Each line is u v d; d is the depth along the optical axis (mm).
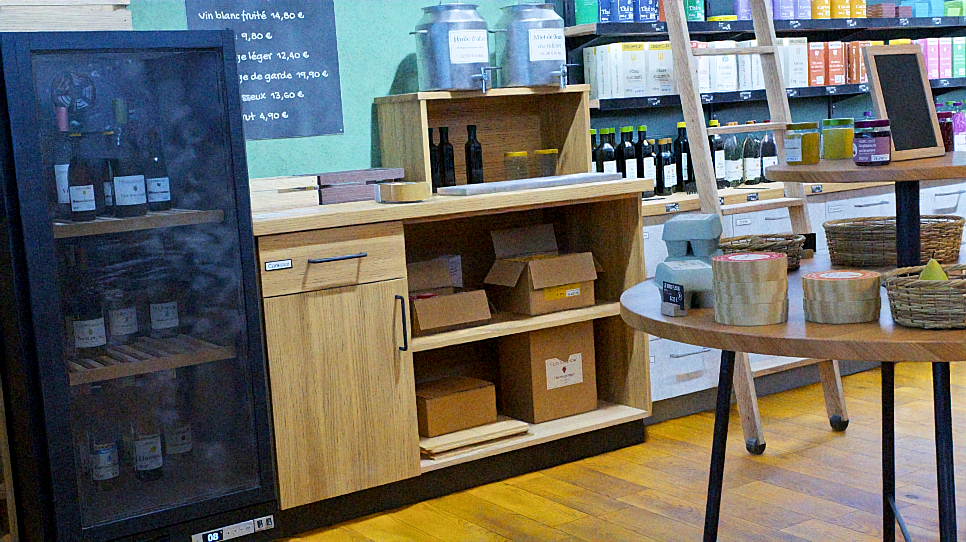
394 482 3588
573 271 4015
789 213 4175
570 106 4195
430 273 3962
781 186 4596
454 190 3717
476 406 3851
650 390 4067
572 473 3824
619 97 4285
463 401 3819
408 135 3858
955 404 4368
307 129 3888
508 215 4343
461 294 3791
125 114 3205
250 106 3775
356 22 3964
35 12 2997
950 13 5258
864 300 1974
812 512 3328
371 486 3470
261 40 3781
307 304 3318
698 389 4382
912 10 5144
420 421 3773
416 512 3541
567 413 4064
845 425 4113
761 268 1996
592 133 4383
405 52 4073
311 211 3424
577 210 4253
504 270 4000
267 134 3813
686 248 2411
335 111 3939
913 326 1896
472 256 4269
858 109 5345
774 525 3245
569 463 3934
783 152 4164
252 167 3797
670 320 2109
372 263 3421
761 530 3214
